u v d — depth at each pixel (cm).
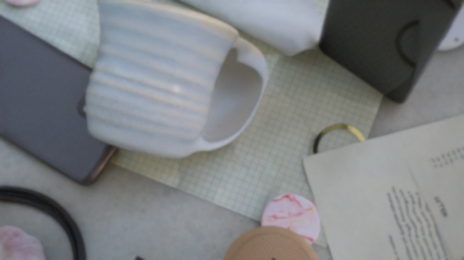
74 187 57.9
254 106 56.4
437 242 56.2
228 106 58.5
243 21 59.8
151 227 57.0
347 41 55.8
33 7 62.0
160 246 56.6
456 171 57.6
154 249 56.5
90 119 52.9
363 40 54.1
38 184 58.0
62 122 58.4
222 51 53.0
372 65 56.3
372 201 57.0
